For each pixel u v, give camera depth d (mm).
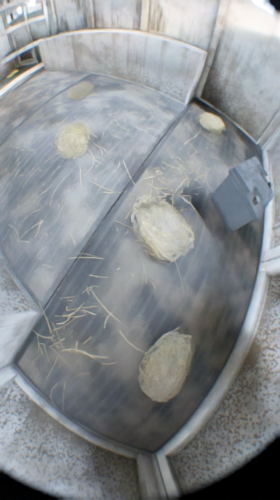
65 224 519
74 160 617
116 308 429
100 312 425
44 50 923
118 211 535
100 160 613
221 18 262
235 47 385
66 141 590
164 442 218
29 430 154
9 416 153
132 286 453
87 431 279
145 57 684
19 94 961
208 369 338
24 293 435
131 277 461
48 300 431
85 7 583
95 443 230
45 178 587
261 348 248
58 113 759
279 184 491
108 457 173
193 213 537
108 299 439
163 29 592
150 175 590
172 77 706
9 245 487
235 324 387
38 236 503
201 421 221
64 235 504
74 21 751
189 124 731
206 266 469
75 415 281
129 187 570
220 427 146
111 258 482
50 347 376
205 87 806
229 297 426
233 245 492
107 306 432
